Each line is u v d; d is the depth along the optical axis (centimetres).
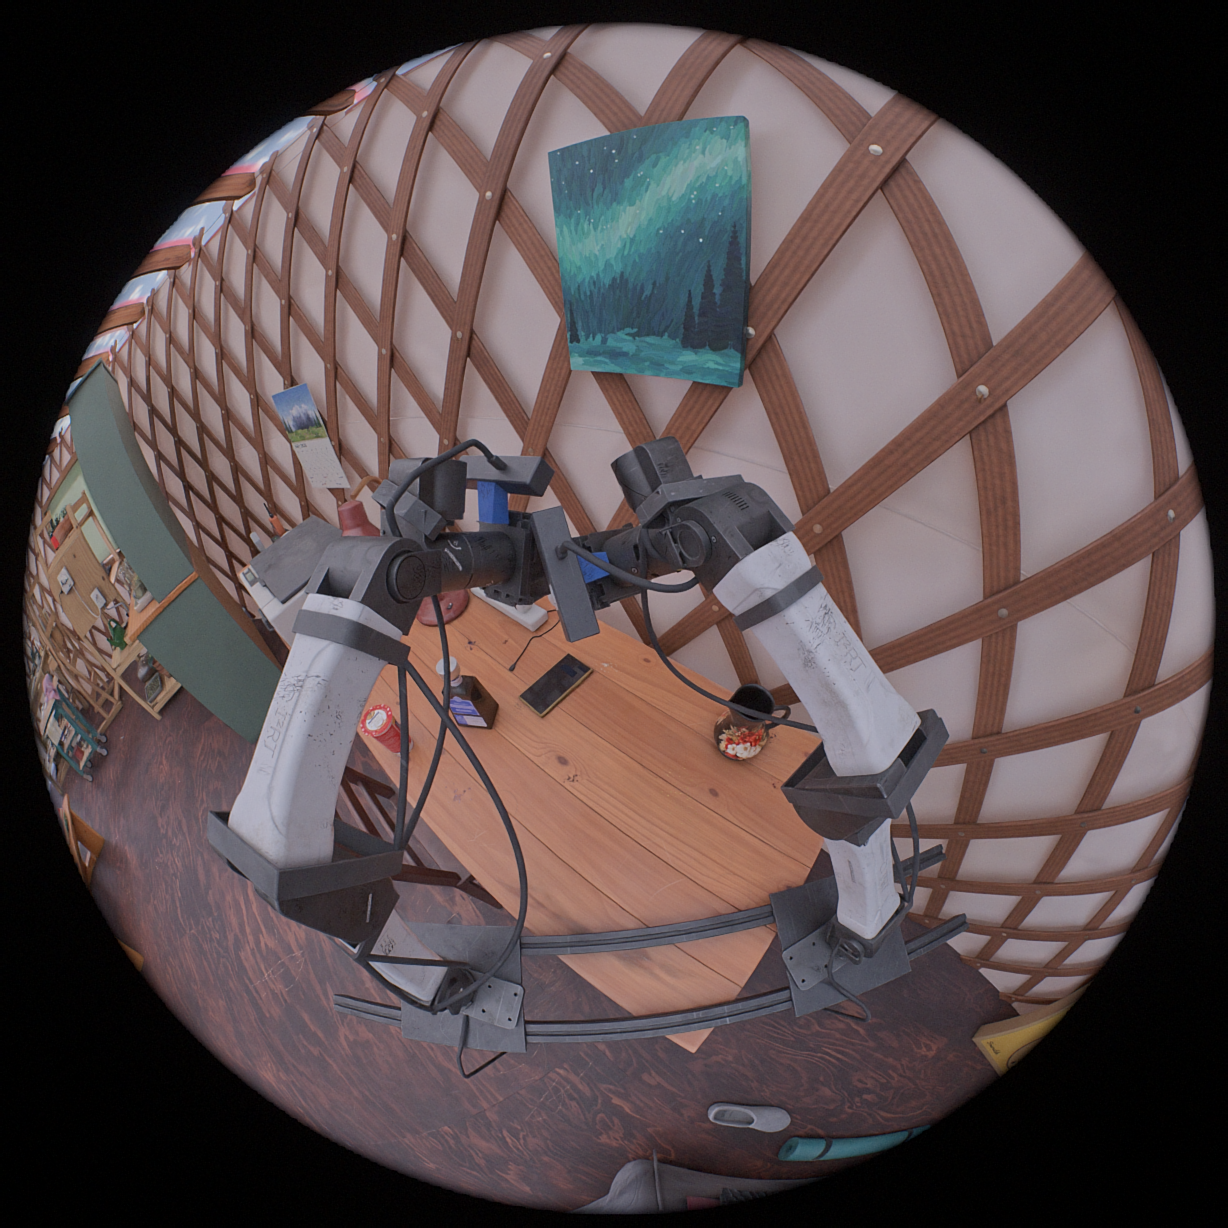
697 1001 41.6
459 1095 62.9
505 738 74.6
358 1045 69.6
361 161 41.2
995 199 13.3
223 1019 52.8
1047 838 47.2
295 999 75.9
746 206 30.2
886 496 45.2
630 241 40.1
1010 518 34.9
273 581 84.8
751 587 26.7
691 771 67.8
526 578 40.1
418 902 111.0
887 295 31.9
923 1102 37.1
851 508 49.8
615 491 81.2
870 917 31.2
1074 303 14.0
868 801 22.7
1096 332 14.6
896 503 48.0
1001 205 13.4
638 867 56.8
